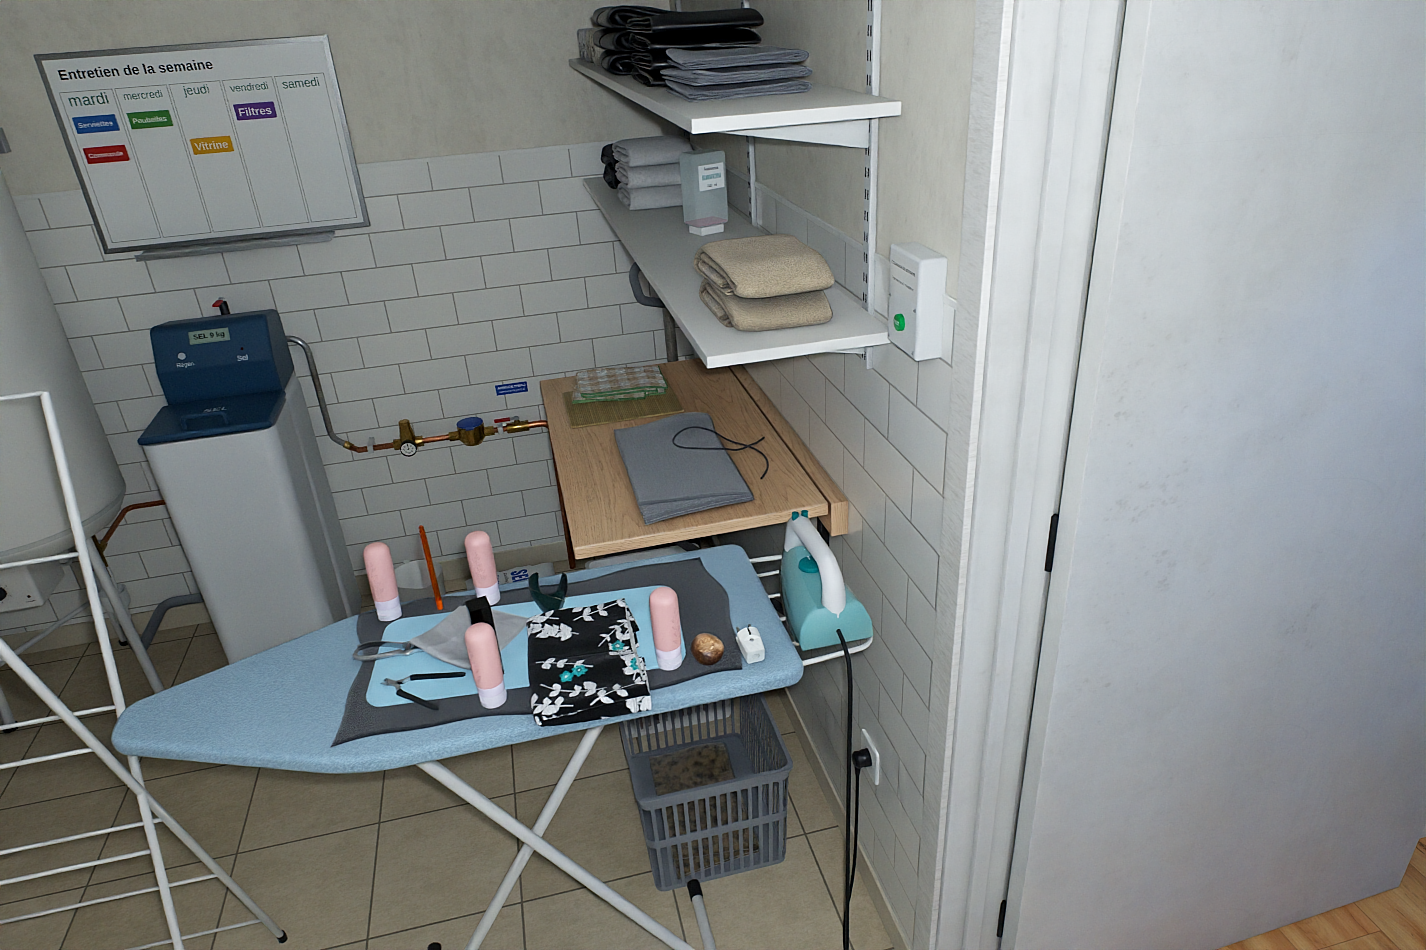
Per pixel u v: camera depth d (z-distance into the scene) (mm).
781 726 2500
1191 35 979
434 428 2974
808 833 2179
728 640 1421
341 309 2744
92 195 2454
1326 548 1406
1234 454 1265
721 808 2226
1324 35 1022
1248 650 1462
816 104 1247
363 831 2255
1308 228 1132
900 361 1407
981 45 1024
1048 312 1123
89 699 2755
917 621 1508
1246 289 1147
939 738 1472
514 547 3234
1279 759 1620
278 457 2403
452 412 2965
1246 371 1206
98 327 2607
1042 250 1084
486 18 2504
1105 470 1213
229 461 2364
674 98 1423
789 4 1642
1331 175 1107
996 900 1649
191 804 2362
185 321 2510
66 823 2327
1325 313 1200
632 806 2280
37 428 2282
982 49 1024
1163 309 1125
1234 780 1610
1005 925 1670
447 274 2773
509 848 2187
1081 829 1548
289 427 2515
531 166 2696
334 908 2064
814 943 1927
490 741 1273
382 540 3103
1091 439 1184
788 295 1426
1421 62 1072
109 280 2561
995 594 1322
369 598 3152
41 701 2758
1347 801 1746
